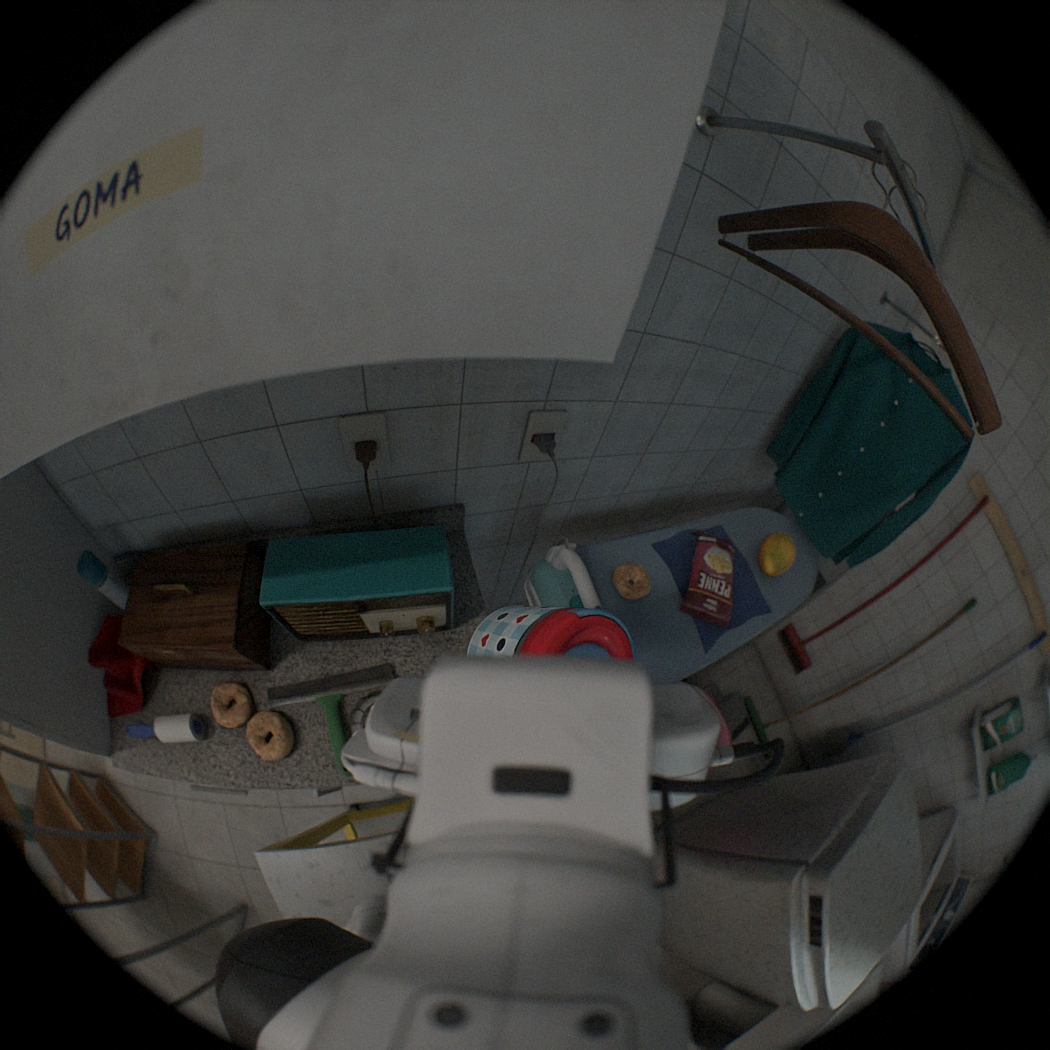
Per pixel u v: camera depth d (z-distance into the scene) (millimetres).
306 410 446
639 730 76
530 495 792
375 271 95
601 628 269
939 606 636
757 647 1651
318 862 336
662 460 845
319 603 430
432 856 61
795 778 799
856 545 654
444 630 608
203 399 351
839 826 362
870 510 589
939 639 611
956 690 461
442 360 466
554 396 584
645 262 118
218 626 397
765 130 157
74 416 62
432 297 111
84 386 59
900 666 784
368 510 662
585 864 56
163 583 400
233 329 87
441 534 534
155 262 51
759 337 582
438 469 638
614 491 890
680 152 76
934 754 453
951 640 550
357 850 377
